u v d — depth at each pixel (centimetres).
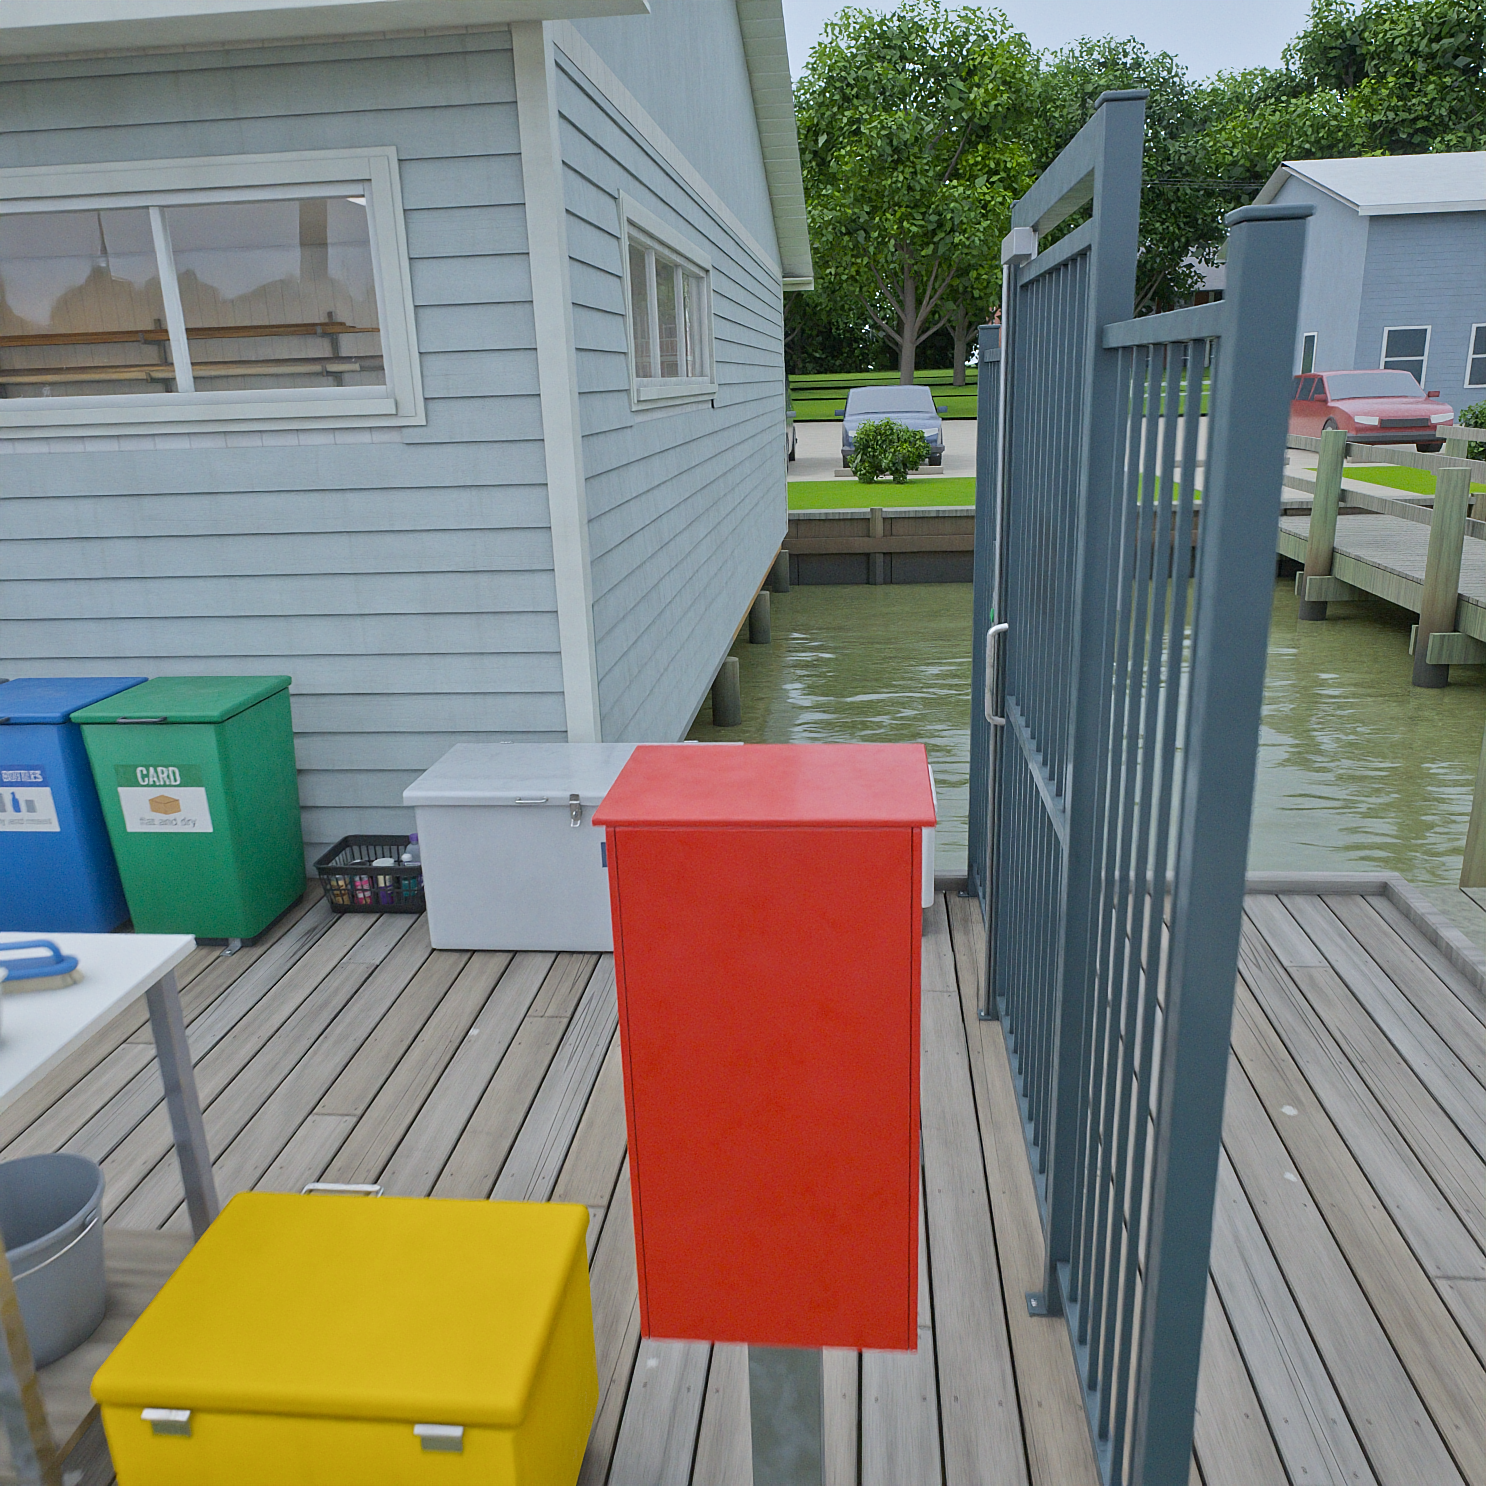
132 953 209.4
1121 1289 247.6
